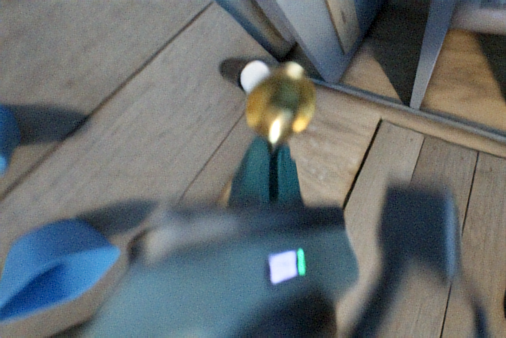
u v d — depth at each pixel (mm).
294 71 103
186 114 306
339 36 499
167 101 278
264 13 559
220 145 381
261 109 130
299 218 90
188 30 273
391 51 627
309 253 77
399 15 704
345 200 440
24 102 178
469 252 330
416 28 650
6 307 168
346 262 85
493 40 550
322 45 457
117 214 268
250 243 66
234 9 509
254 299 53
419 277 331
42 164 198
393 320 314
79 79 201
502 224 337
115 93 229
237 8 515
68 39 188
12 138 159
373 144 469
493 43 545
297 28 362
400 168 426
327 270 75
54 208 215
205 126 340
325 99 600
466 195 372
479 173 384
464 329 290
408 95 532
